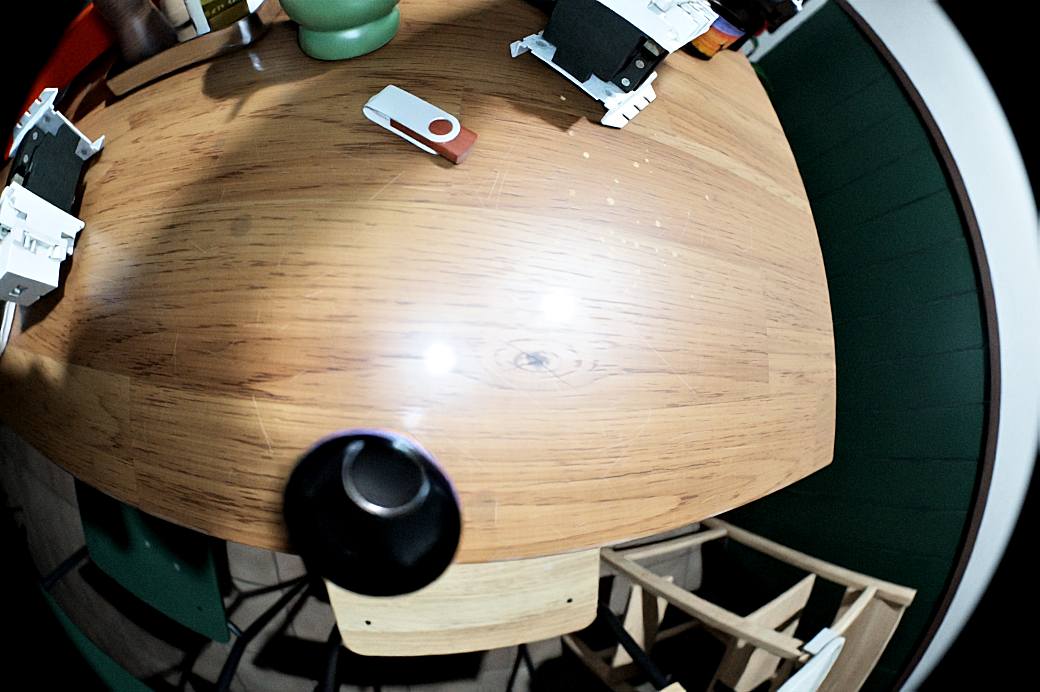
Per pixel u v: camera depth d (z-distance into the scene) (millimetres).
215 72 126
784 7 164
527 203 164
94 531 208
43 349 69
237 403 118
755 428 185
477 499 139
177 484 102
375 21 133
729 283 193
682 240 186
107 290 98
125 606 385
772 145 245
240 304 124
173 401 108
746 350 190
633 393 164
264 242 130
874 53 314
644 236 179
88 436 82
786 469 191
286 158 136
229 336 121
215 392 116
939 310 334
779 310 206
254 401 121
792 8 156
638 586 631
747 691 391
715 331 184
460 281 151
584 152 178
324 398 130
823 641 228
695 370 176
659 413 167
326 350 132
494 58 174
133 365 102
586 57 150
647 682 877
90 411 86
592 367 160
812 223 244
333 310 135
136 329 104
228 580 614
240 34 118
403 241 147
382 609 361
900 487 383
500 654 785
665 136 199
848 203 579
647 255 178
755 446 184
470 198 157
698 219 193
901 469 395
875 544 399
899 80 279
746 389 186
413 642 360
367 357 137
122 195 103
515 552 140
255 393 121
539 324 157
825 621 435
